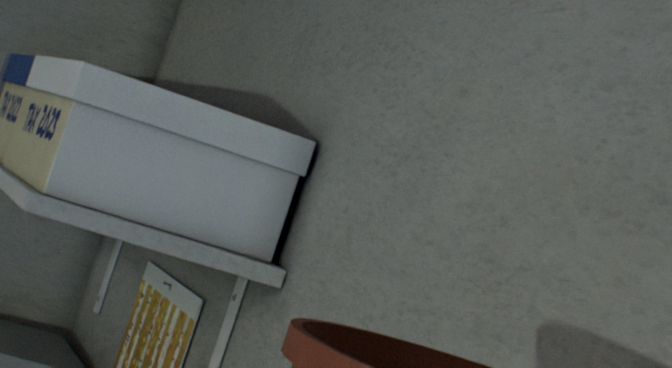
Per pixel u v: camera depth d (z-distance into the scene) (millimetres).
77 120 1230
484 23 1065
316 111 1361
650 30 842
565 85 918
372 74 1251
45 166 1252
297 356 565
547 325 846
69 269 2069
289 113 1437
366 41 1292
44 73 1378
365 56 1282
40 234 2050
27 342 1889
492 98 1012
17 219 2037
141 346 1668
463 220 994
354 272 1148
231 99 1657
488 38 1050
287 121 1435
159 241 1250
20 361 1759
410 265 1052
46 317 2064
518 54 995
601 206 831
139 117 1246
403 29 1216
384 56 1238
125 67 2069
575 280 832
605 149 847
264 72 1566
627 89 845
